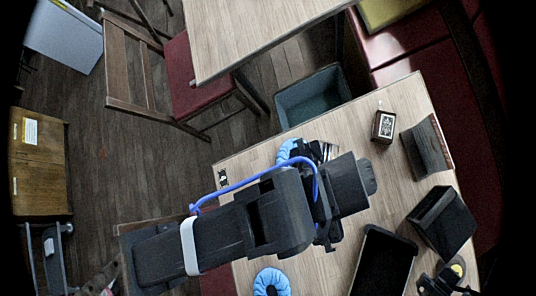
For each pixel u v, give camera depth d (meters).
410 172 0.575
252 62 1.547
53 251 1.832
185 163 1.641
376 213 0.593
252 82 1.531
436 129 0.442
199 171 1.595
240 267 0.701
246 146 1.497
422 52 0.826
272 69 1.493
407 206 0.569
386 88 0.616
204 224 0.256
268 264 0.674
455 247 0.442
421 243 0.548
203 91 1.119
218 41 0.815
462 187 0.736
